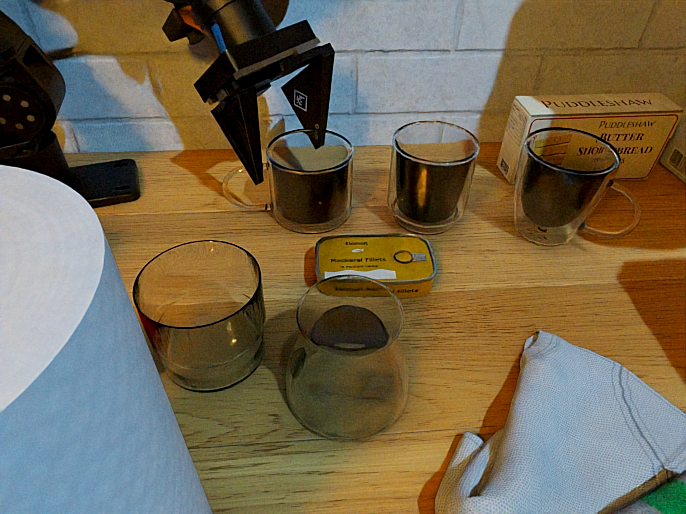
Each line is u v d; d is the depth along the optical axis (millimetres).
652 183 585
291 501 308
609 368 383
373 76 581
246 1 424
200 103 584
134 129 598
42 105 444
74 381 114
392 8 533
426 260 442
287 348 395
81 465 123
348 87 587
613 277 464
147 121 593
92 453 126
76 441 119
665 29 575
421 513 304
